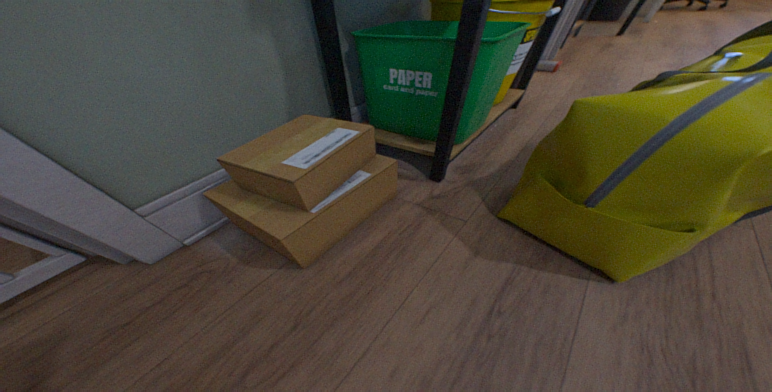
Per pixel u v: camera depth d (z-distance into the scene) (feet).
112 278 1.605
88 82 1.083
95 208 1.283
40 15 0.913
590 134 1.123
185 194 1.622
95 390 1.151
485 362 1.155
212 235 1.842
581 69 4.328
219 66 1.427
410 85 1.862
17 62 0.927
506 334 1.240
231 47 1.424
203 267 1.633
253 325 1.336
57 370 1.222
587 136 1.134
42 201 1.124
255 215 1.386
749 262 1.462
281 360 1.205
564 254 1.567
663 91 0.990
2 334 1.369
